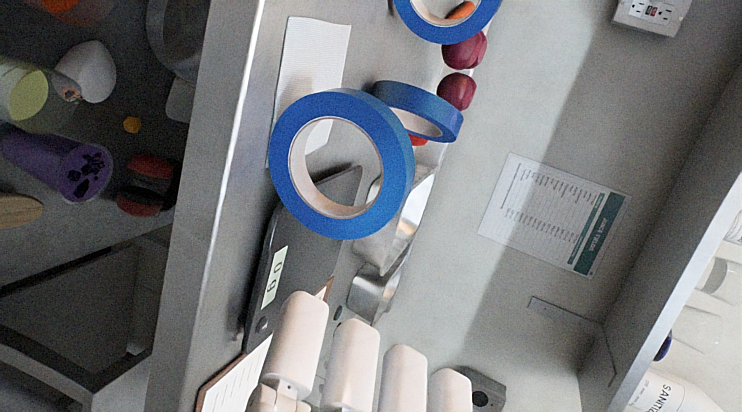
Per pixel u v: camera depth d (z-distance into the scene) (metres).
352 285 0.870
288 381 0.125
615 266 0.957
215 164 0.337
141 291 1.389
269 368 0.125
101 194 0.889
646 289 0.834
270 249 0.412
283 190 0.384
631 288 0.909
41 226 0.789
